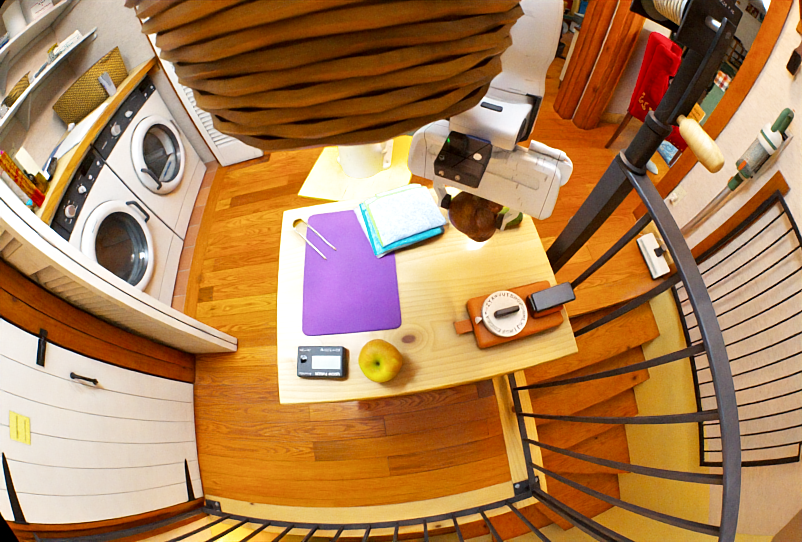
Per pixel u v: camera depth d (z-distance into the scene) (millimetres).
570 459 1496
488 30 110
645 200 308
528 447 859
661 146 1801
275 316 1172
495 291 530
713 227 878
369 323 499
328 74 93
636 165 320
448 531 1842
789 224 436
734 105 572
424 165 364
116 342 610
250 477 843
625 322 1343
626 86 1553
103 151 688
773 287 509
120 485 382
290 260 559
